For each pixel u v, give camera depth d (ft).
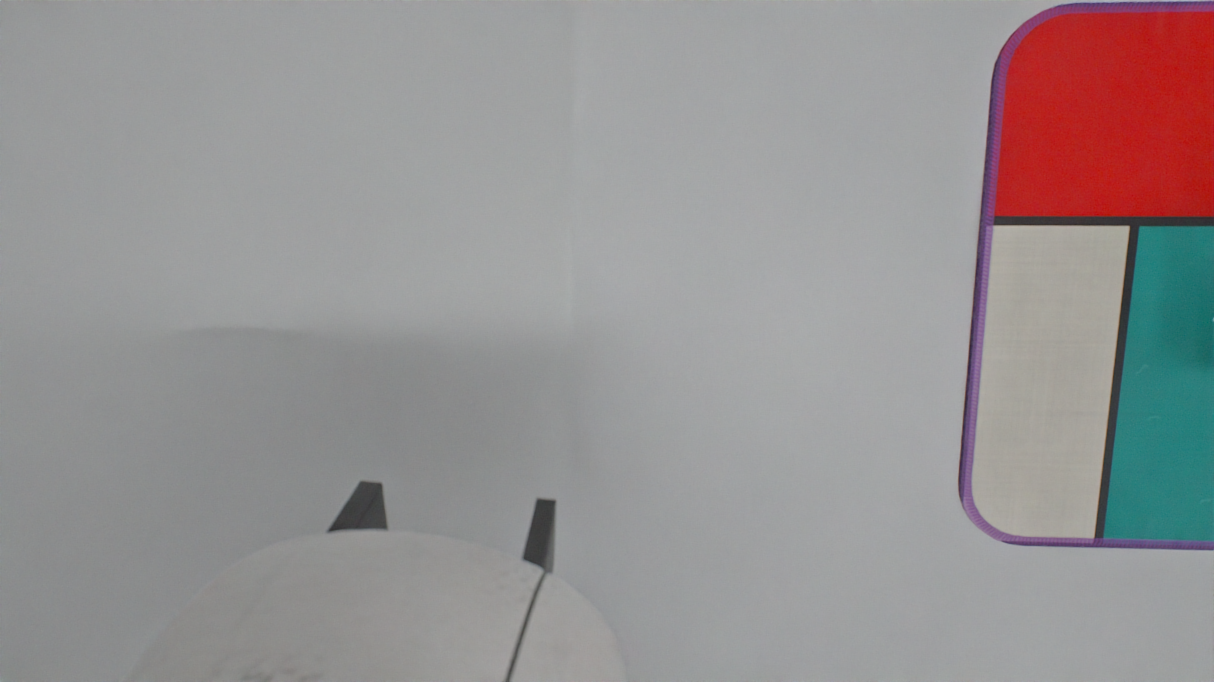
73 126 0.834
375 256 0.839
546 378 0.850
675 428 0.851
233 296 0.855
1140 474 0.822
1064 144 0.773
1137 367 0.804
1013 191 0.783
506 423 0.861
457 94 0.806
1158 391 0.807
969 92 0.778
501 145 0.812
